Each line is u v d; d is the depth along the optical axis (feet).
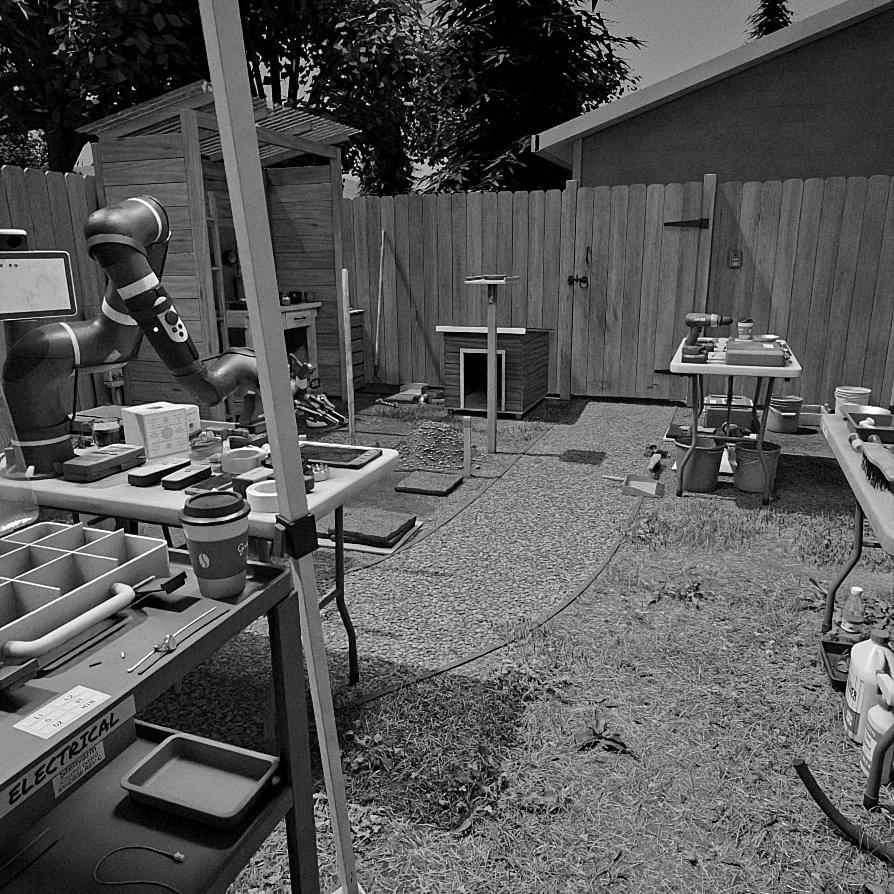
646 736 6.482
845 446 6.732
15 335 5.854
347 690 7.234
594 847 5.289
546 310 20.946
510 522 11.673
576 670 7.518
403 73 33.126
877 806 5.537
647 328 19.766
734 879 5.006
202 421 10.516
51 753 2.074
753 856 5.195
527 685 7.161
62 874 2.995
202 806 3.200
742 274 18.903
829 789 5.825
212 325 15.186
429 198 21.326
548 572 9.816
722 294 19.193
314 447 6.733
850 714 6.388
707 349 11.974
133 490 5.693
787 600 8.789
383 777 6.015
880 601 8.756
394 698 7.082
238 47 2.526
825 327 18.538
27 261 5.837
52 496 5.740
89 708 2.359
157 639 2.782
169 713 6.902
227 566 3.062
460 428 17.588
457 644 8.061
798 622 8.418
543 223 20.357
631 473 14.166
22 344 5.682
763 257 18.630
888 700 5.688
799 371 11.143
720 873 5.053
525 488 13.305
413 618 8.602
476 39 72.506
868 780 5.577
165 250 5.845
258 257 2.833
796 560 10.106
